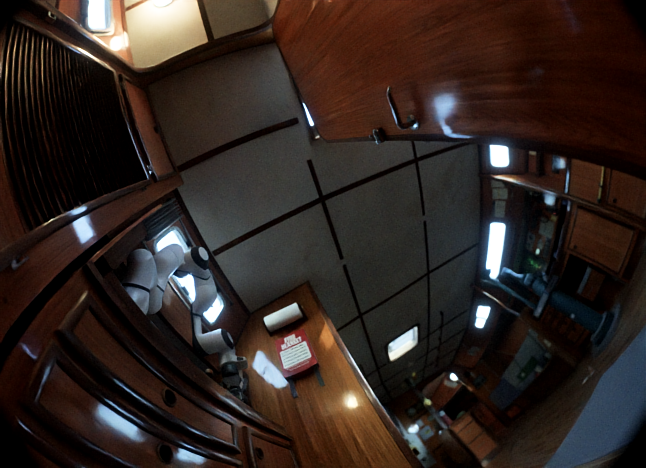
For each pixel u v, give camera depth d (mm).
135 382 237
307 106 1060
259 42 1009
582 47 77
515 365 2330
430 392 3874
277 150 1308
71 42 187
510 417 1904
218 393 463
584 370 675
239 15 790
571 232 1103
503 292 2347
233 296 1388
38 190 160
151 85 845
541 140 222
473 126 340
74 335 157
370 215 1720
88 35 238
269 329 1226
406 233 1923
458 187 1936
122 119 521
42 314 117
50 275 167
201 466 221
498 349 3073
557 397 877
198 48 785
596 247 865
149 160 690
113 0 421
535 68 166
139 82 720
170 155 1000
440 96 370
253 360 1123
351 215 1660
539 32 122
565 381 982
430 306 2492
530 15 114
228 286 1359
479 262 2421
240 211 1309
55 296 156
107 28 490
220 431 361
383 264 1941
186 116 1006
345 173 1534
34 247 142
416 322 2502
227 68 1022
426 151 1708
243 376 1015
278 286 1569
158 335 374
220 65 997
